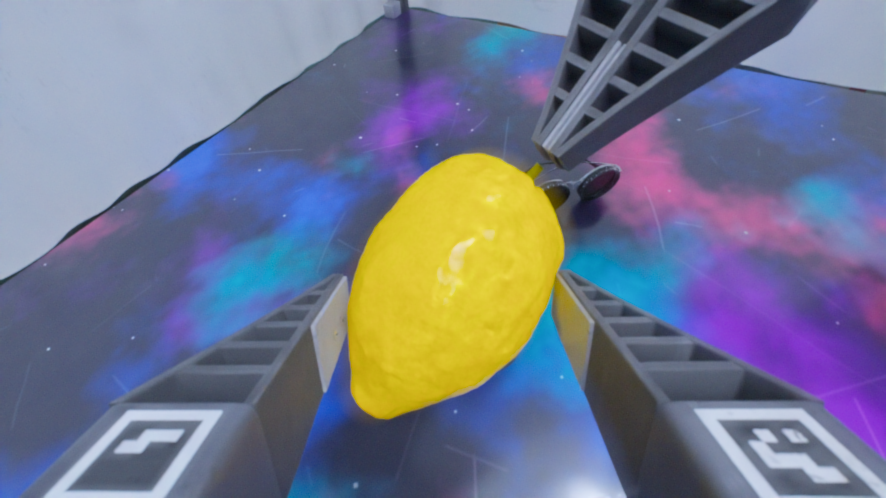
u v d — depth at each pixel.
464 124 0.624
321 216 0.528
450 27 0.832
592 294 0.116
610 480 0.320
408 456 0.343
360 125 0.646
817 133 0.544
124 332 0.444
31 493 0.057
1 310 0.478
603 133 0.120
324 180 0.572
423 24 0.852
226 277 0.479
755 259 0.432
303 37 0.747
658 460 0.069
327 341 0.112
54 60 0.469
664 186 0.508
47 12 0.450
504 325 0.112
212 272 0.486
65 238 0.994
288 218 0.531
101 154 0.553
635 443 0.078
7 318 0.470
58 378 0.417
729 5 0.100
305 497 0.331
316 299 0.120
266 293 0.460
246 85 0.687
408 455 0.344
